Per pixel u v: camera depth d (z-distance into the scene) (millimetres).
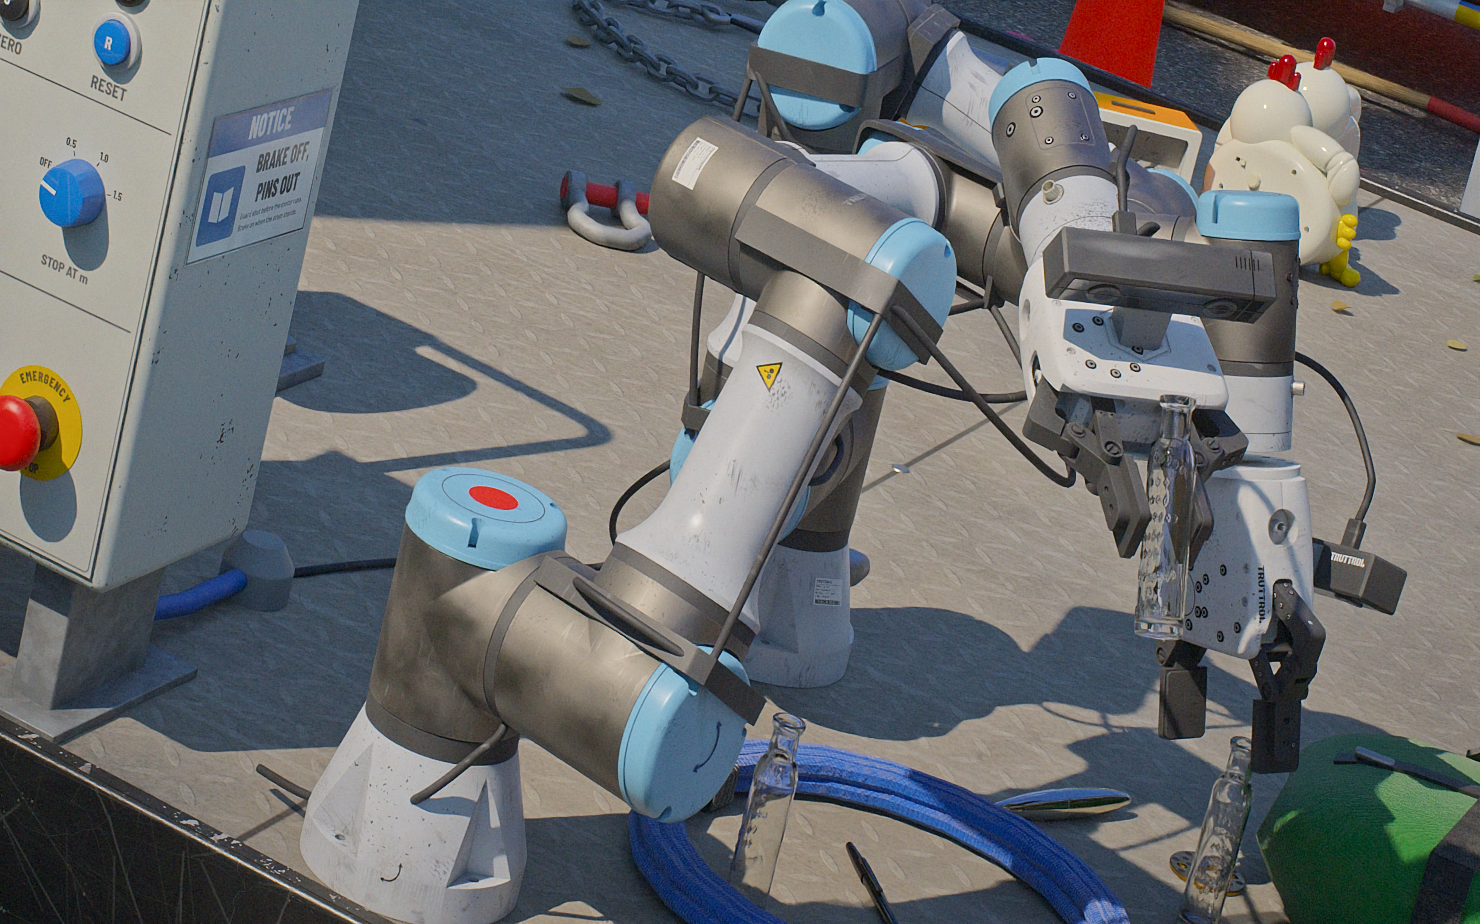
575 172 3514
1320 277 3981
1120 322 2168
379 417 2930
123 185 2233
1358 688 2950
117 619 2371
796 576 2664
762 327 2182
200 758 2340
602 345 3211
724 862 2397
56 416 2267
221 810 2286
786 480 2169
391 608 2231
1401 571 2430
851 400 2182
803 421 2170
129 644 2394
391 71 3780
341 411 2921
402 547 2227
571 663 2146
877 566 2919
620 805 2432
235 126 2245
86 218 2232
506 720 2191
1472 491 3465
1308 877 2467
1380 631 3076
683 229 2241
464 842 2226
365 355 3044
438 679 2209
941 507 3072
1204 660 2919
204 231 2249
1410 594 3174
